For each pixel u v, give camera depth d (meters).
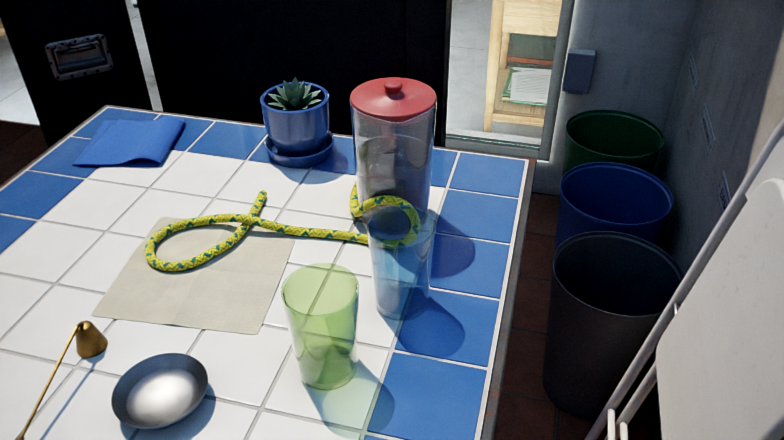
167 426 0.598
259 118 2.117
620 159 1.665
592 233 1.419
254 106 2.097
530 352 1.614
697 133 1.481
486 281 0.765
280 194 0.910
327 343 0.690
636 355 1.182
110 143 1.010
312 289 0.756
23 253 0.811
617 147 1.910
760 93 1.080
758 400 0.723
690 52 1.691
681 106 1.703
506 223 0.854
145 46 3.179
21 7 1.911
